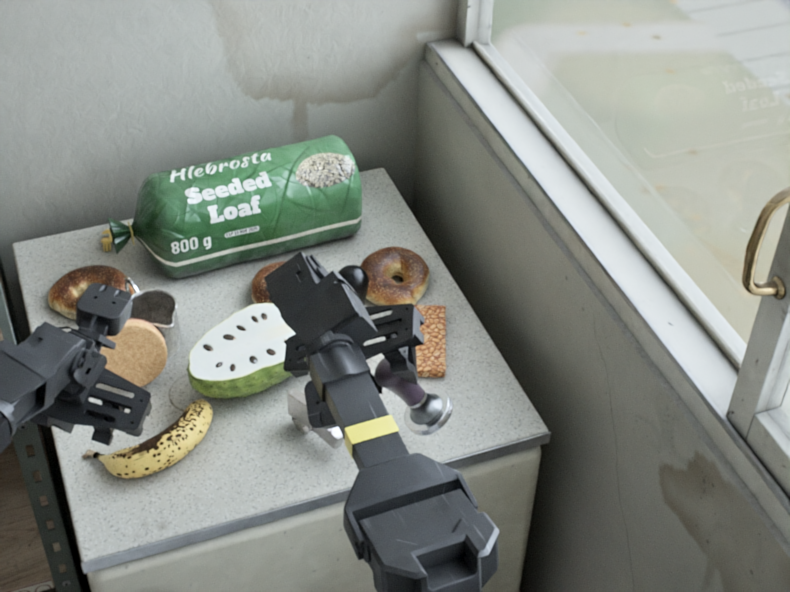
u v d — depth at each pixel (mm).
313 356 1058
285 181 1555
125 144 1633
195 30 1562
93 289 1221
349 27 1644
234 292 1564
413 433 1387
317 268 1131
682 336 1257
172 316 1430
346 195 1586
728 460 1165
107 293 1220
